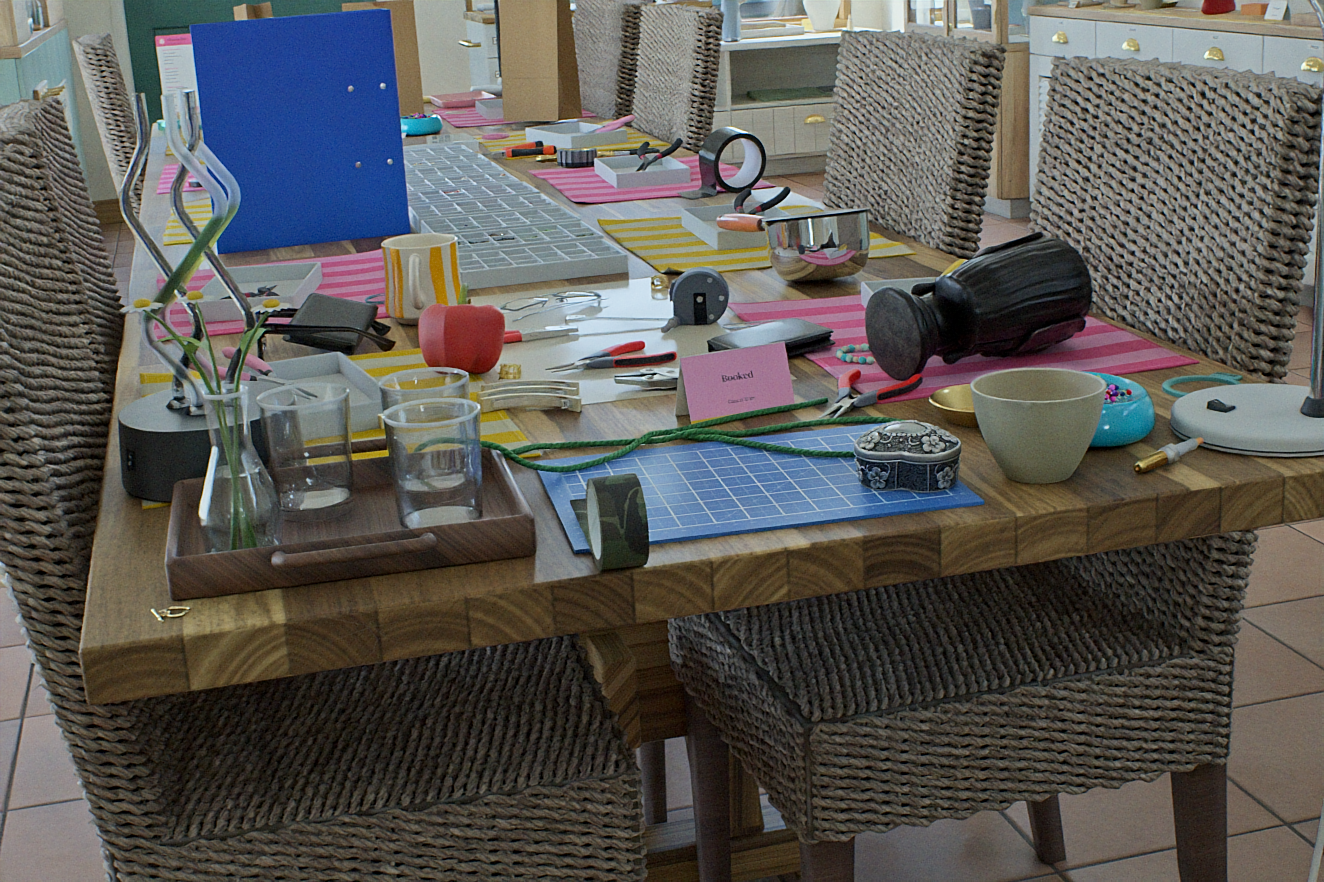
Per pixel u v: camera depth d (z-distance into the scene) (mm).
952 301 1606
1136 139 1840
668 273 2173
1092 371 1610
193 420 1384
